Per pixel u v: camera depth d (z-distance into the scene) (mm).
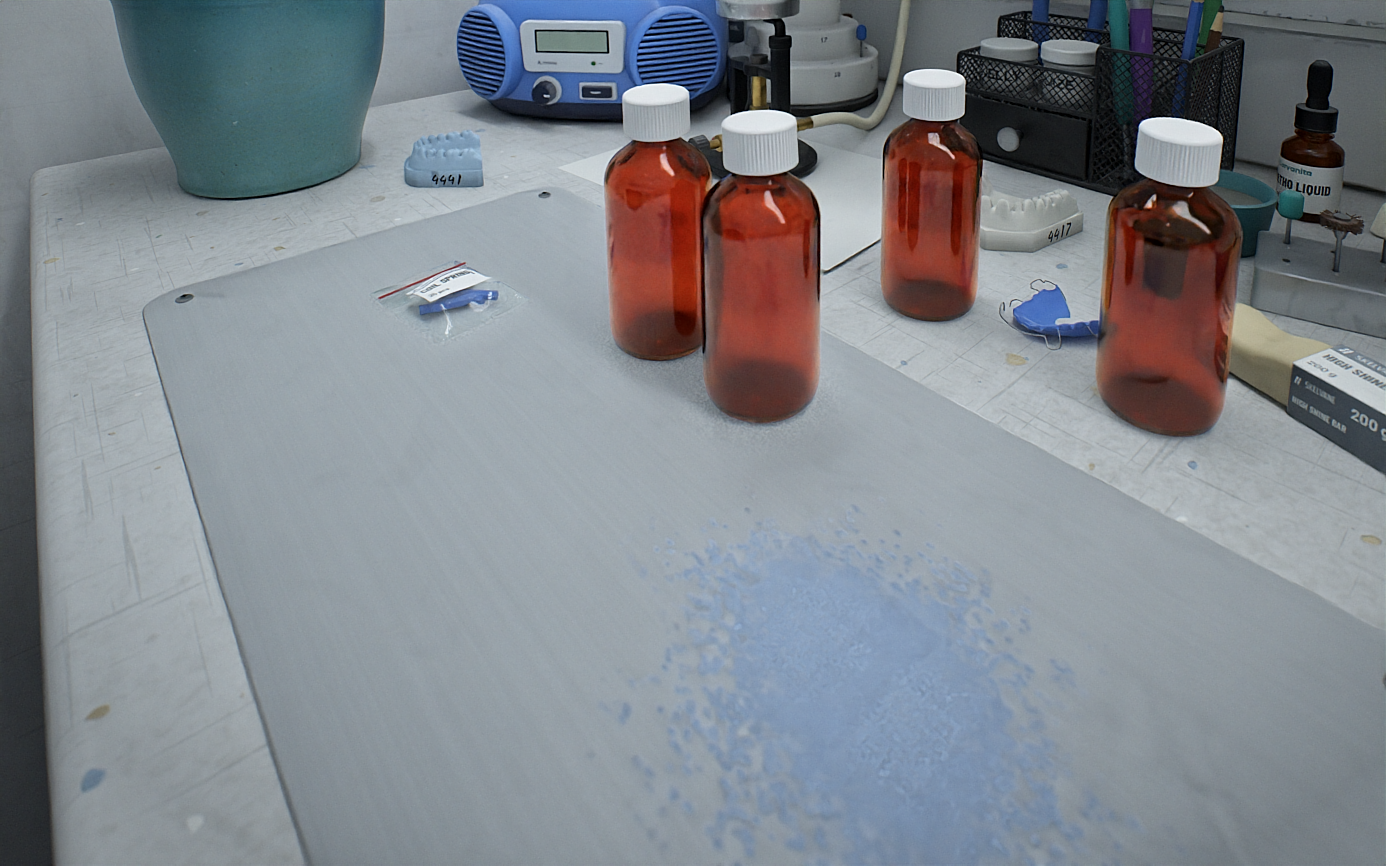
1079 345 369
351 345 369
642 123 346
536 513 270
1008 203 465
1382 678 206
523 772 189
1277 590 235
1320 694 203
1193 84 548
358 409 323
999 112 596
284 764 189
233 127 522
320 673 213
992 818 177
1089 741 194
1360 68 528
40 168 628
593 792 184
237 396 331
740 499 276
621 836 175
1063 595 236
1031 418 319
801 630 225
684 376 345
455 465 292
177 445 305
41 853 665
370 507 272
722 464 293
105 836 174
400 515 269
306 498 276
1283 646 217
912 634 224
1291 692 204
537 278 431
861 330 384
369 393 334
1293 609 228
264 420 316
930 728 197
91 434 310
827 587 239
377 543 257
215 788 186
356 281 428
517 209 521
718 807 181
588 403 328
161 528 264
